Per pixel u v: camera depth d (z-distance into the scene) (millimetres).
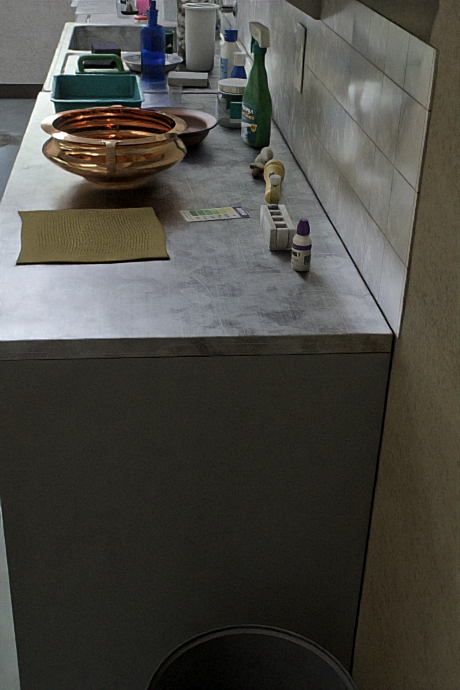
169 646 1563
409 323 1256
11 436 1333
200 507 1430
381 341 1322
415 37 1193
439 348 1135
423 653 1222
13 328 1292
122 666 1574
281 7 2225
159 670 1350
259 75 2089
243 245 1599
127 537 1443
